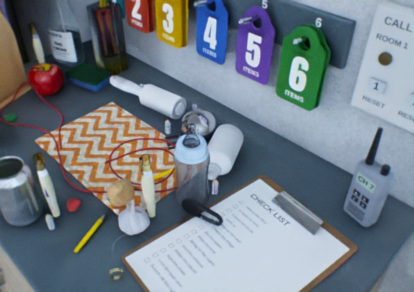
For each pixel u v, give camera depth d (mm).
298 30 704
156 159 853
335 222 730
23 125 944
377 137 641
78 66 1107
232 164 801
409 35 597
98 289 629
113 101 1025
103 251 683
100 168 832
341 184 803
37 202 716
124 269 657
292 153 874
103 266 661
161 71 1139
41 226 723
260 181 803
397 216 740
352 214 731
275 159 859
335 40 703
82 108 1002
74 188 795
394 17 601
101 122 951
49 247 689
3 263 859
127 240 701
